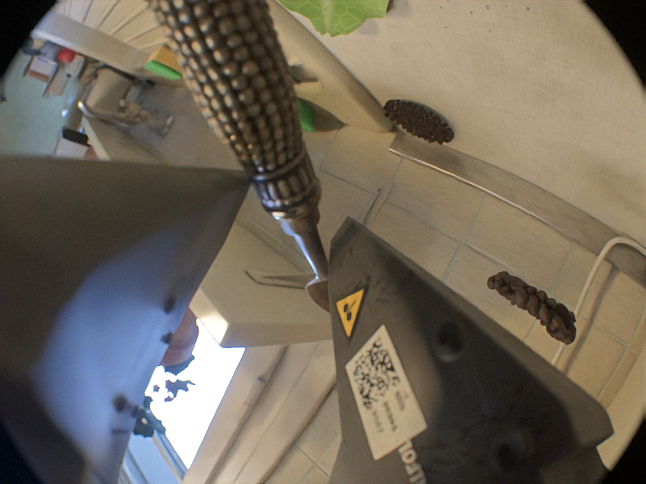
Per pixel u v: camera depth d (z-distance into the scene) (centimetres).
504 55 12.7
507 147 23.4
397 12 14.2
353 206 39.9
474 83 17.4
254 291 26.6
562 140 16.3
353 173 40.6
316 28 18.5
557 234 25.8
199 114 67.1
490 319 5.2
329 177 42.7
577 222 23.6
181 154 68.0
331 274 8.7
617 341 20.1
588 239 22.7
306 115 40.4
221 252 31.6
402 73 21.9
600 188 17.4
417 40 16.2
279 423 38.9
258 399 42.3
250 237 44.3
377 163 38.9
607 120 10.8
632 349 18.8
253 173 6.1
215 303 21.1
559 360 23.6
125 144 68.2
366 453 5.4
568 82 10.9
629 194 14.6
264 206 7.1
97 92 82.4
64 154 97.3
